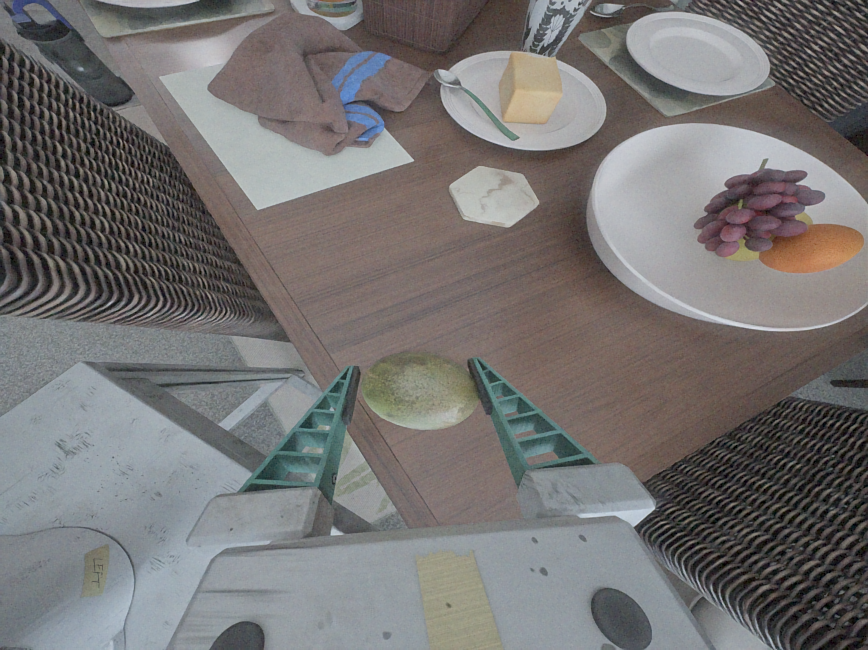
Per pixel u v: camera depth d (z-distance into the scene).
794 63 0.525
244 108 0.366
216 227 0.452
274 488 0.073
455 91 0.397
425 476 0.275
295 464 0.083
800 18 0.501
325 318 0.311
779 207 0.270
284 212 0.343
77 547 0.257
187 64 0.395
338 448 0.089
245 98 0.367
